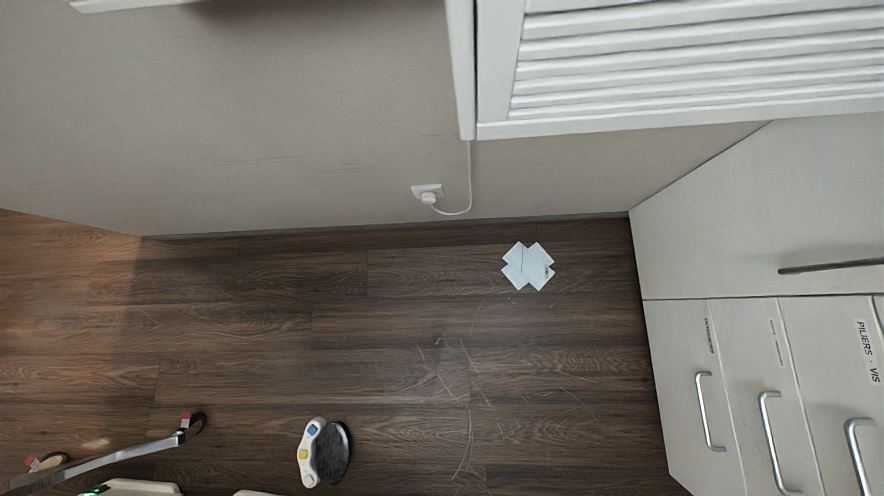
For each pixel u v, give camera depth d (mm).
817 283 518
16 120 527
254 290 1319
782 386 587
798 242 545
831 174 490
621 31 209
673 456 938
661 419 992
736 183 667
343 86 468
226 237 1382
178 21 356
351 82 460
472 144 648
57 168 703
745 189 646
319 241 1337
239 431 1207
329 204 996
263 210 1037
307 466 1110
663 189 924
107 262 1412
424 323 1225
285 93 480
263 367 1249
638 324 1152
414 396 1174
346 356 1227
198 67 424
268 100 495
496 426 1127
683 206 839
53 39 375
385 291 1265
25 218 1502
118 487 1174
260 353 1262
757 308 631
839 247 484
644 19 192
